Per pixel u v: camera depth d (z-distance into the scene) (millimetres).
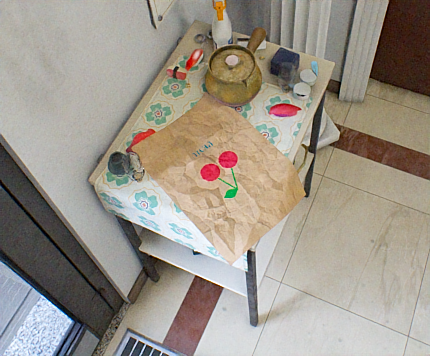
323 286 1874
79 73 1111
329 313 1822
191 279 1897
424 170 2127
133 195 1217
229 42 1397
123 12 1198
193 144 1292
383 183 2097
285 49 1395
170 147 1289
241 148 1283
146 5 1286
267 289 1872
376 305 1834
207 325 1807
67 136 1145
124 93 1323
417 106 2304
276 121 1327
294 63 1369
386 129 2240
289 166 1254
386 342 1766
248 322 1810
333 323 1803
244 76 1268
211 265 1576
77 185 1251
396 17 2050
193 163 1262
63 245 1326
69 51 1054
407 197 2062
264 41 1440
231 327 1802
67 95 1096
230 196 1211
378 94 2344
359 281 1882
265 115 1338
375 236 1975
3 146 996
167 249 1607
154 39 1383
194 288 1878
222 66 1278
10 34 886
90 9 1076
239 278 1553
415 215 2019
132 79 1339
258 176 1239
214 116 1336
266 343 1771
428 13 1973
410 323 1798
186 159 1269
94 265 1532
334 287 1871
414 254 1933
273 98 1368
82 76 1125
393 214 2023
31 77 971
